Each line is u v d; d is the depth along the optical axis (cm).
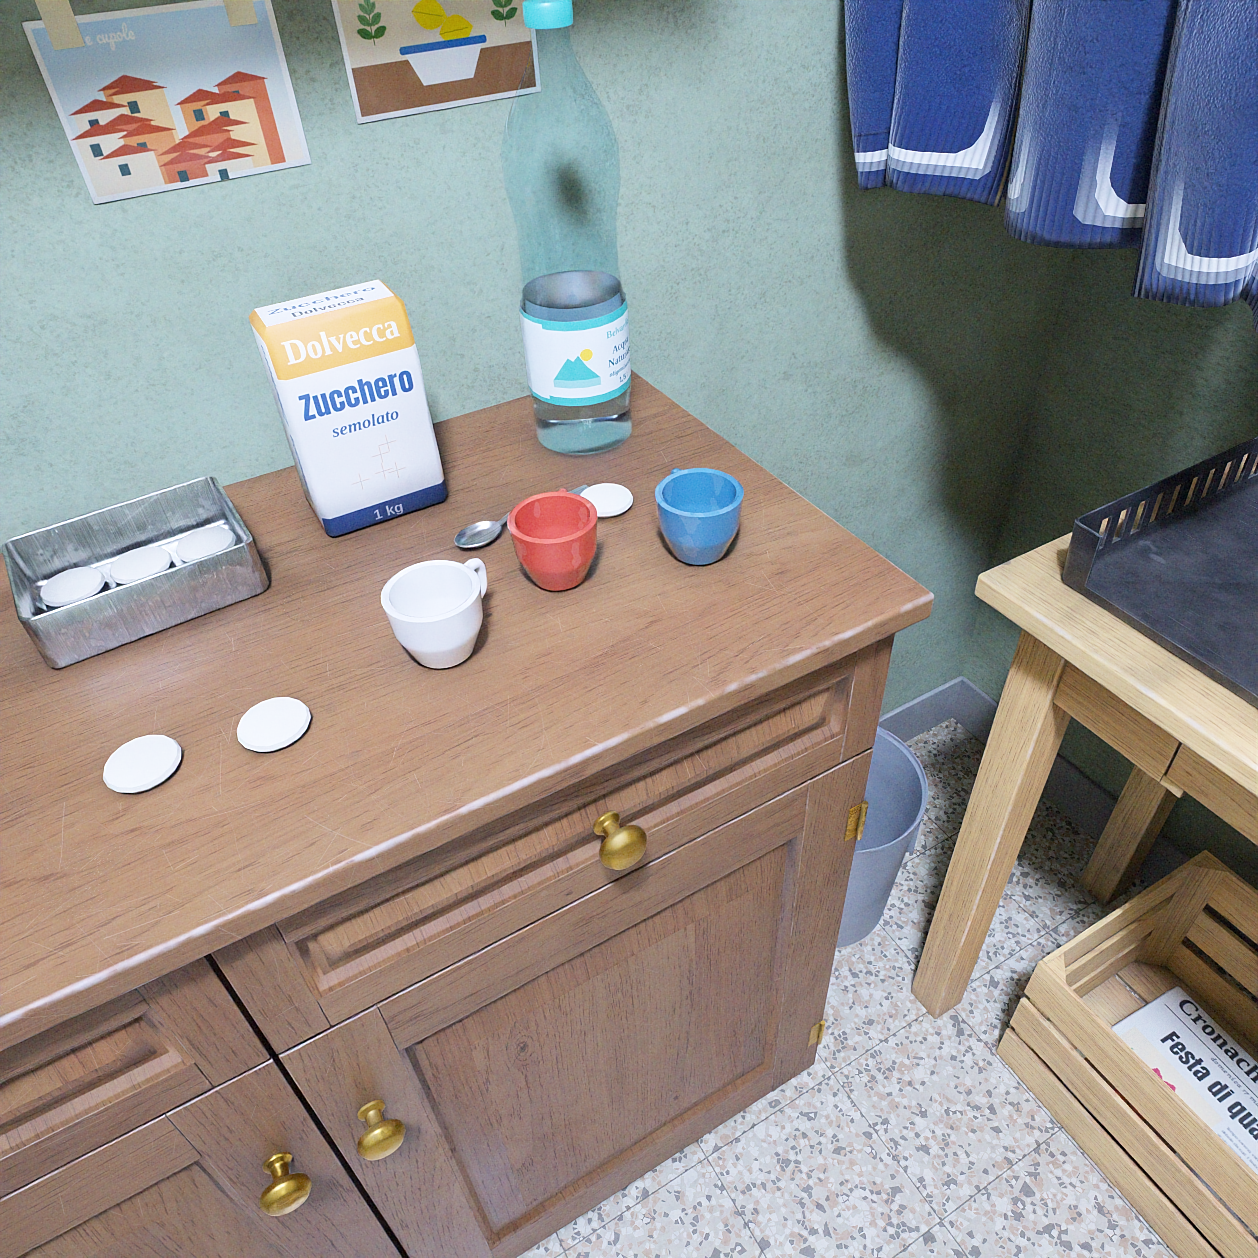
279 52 64.2
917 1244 109.7
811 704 68.2
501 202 77.7
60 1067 50.6
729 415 103.7
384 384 67.3
